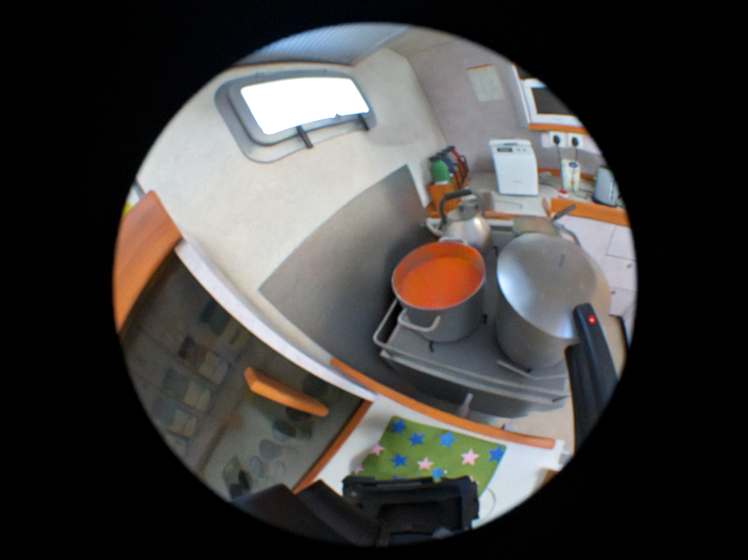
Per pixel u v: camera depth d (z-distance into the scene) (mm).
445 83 620
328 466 257
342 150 415
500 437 174
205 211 204
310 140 304
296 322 396
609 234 316
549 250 199
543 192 602
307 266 403
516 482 100
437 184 728
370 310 597
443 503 57
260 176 274
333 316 482
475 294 282
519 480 100
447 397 559
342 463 259
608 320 515
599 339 77
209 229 219
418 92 693
